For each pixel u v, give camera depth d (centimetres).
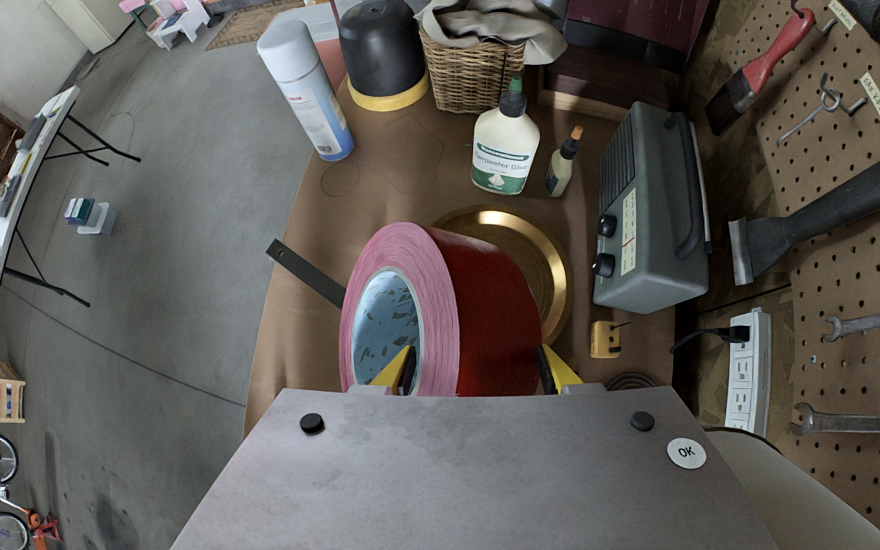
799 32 15.3
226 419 121.1
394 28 39.1
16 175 73.6
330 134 44.9
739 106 27.6
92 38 194.4
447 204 48.6
